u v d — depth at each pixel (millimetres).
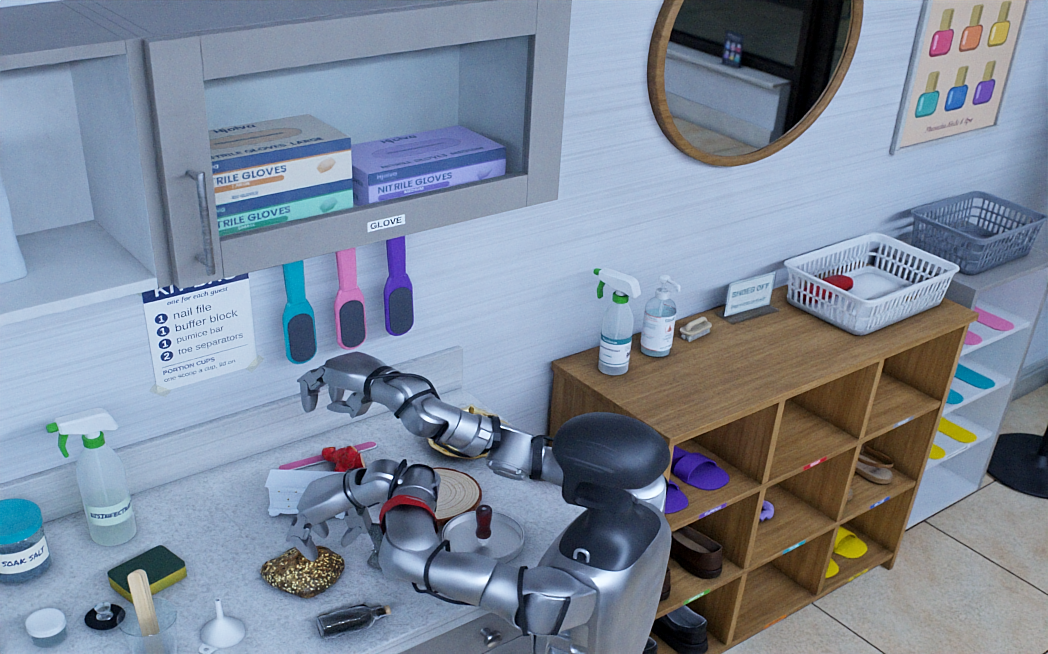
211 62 1338
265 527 1819
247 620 1631
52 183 1542
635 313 2461
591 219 2239
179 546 1765
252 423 1954
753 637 2837
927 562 3126
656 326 2332
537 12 1591
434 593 1429
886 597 2991
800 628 2873
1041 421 3806
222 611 1579
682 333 2444
